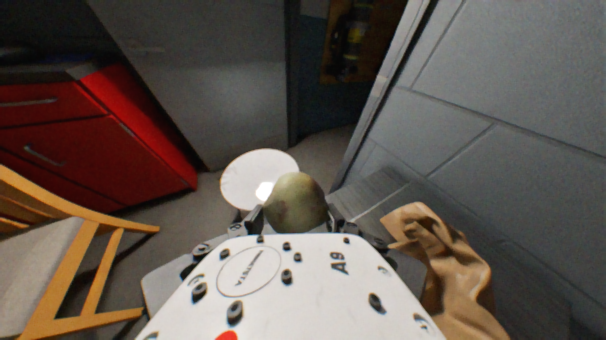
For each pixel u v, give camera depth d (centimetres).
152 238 90.0
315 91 155.4
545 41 20.0
